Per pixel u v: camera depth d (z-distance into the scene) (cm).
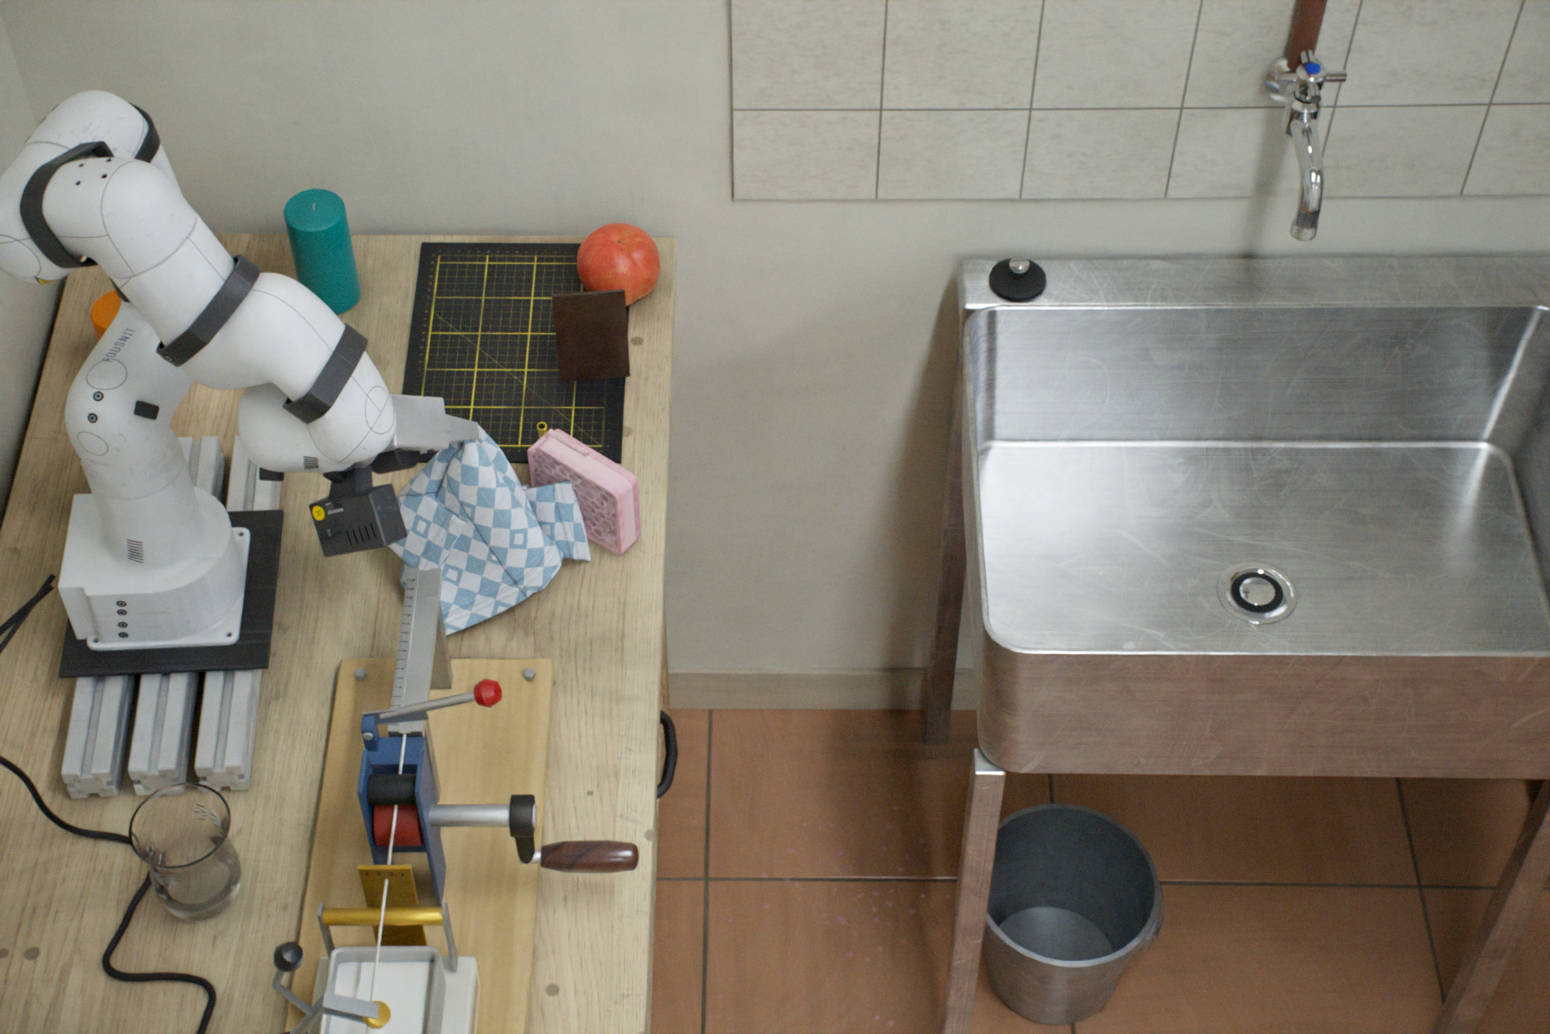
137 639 211.8
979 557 229.5
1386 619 249.6
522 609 220.7
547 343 241.6
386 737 193.6
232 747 206.5
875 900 304.2
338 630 219.3
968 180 248.7
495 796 205.8
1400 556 254.8
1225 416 262.1
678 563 299.7
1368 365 256.3
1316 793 314.3
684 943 300.5
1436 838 310.1
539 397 236.9
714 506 290.9
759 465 284.9
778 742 319.4
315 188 251.2
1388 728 232.5
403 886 185.9
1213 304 250.5
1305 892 305.0
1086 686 227.0
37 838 205.7
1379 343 254.0
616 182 250.0
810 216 253.6
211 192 251.8
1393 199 251.6
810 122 242.8
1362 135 244.0
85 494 213.7
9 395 236.0
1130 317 251.3
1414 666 223.6
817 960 298.9
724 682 317.8
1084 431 263.9
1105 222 254.1
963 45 235.1
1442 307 250.2
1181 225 254.4
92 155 182.7
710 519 292.9
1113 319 251.5
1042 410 261.5
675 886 305.6
